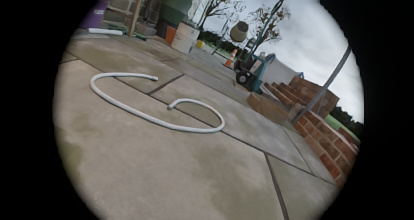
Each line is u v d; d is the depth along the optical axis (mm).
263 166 527
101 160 264
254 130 792
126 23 1817
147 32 1914
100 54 680
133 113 430
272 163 576
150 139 382
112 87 494
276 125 1096
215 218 276
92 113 350
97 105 383
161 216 234
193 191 311
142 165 305
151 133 403
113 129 346
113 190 230
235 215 302
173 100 637
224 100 1003
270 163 572
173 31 2077
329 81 1166
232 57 3244
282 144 814
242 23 3911
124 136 346
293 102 1600
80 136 279
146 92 590
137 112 429
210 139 516
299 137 1136
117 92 484
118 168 270
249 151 573
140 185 265
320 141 997
